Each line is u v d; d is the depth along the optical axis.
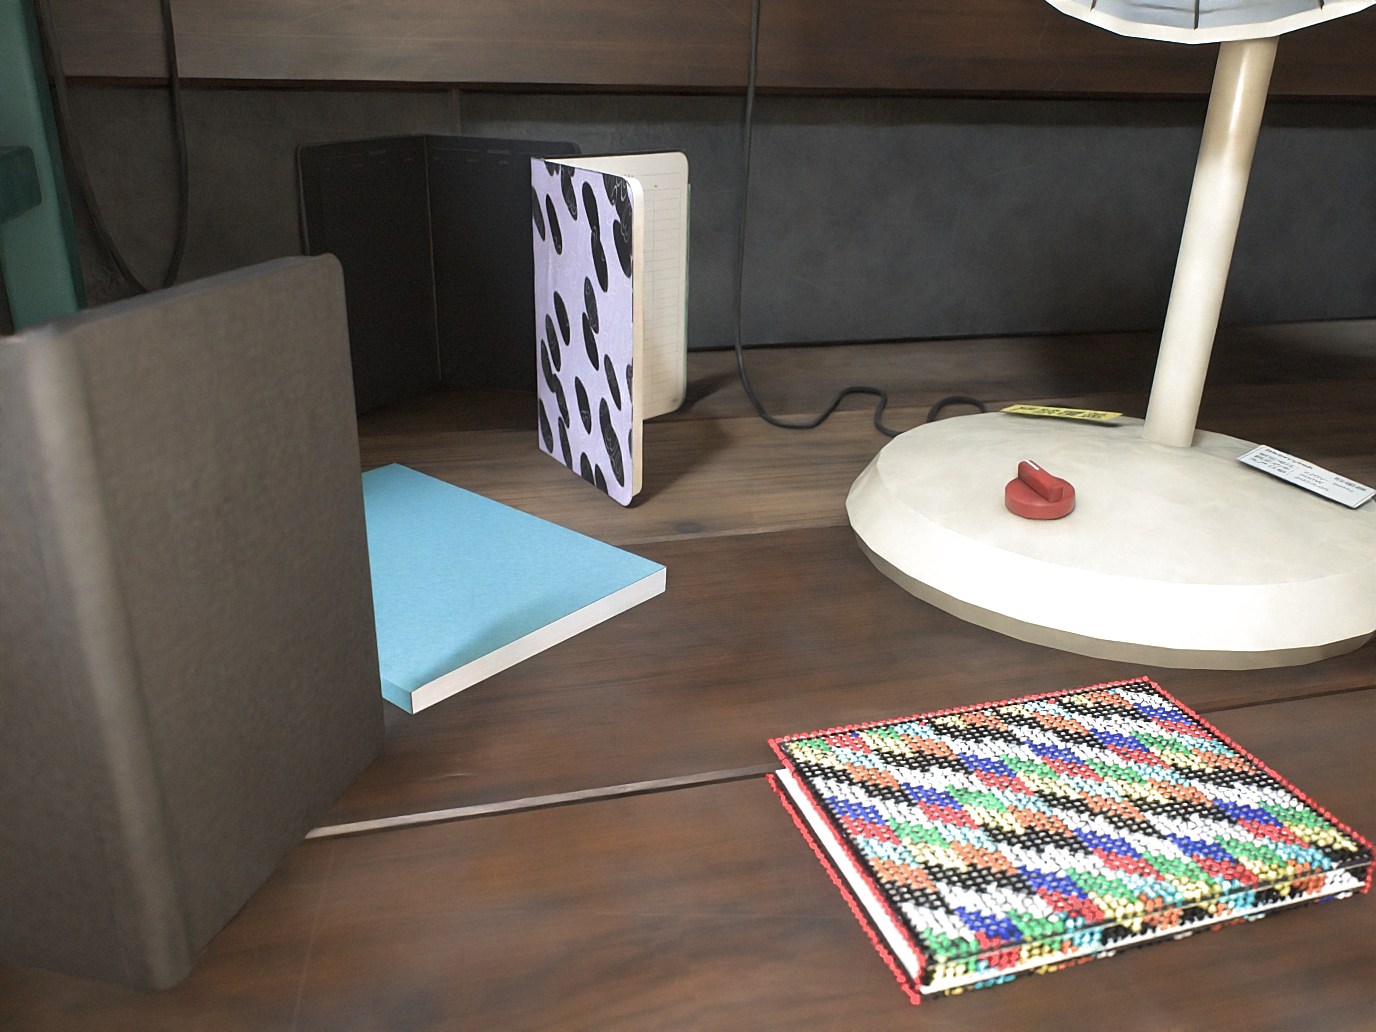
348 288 0.750
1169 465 0.577
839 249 0.975
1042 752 0.399
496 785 0.399
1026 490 0.537
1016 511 0.534
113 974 0.311
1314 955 0.332
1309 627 0.483
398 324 0.803
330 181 0.717
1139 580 0.486
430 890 0.350
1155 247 1.055
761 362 0.946
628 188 0.573
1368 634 0.496
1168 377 0.603
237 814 0.333
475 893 0.349
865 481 0.613
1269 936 0.339
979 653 0.495
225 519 0.311
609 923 0.338
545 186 0.654
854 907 0.344
